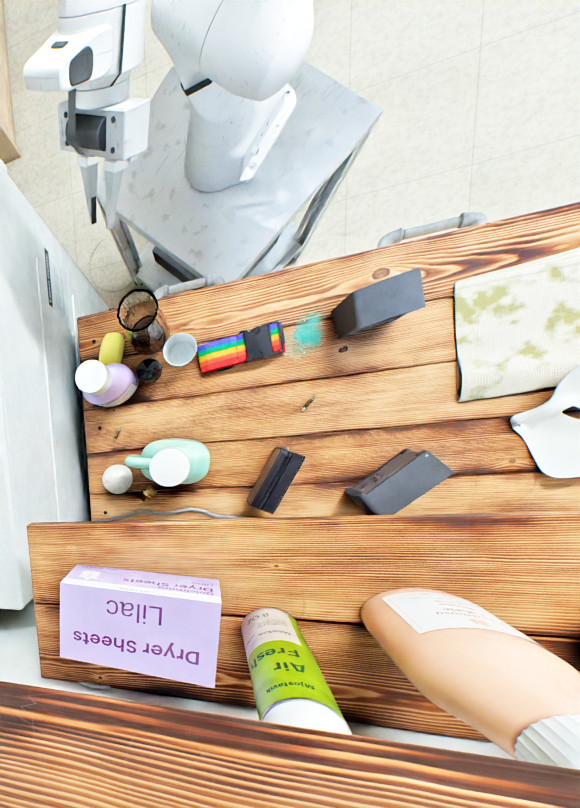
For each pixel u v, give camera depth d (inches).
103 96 18.04
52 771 6.53
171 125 37.31
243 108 28.91
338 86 32.53
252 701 19.54
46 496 32.22
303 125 33.78
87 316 36.29
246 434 33.16
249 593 18.68
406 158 51.16
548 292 25.12
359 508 31.13
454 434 28.24
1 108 64.48
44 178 68.29
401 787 4.65
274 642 15.56
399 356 28.58
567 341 25.15
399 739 17.02
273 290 30.69
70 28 16.54
